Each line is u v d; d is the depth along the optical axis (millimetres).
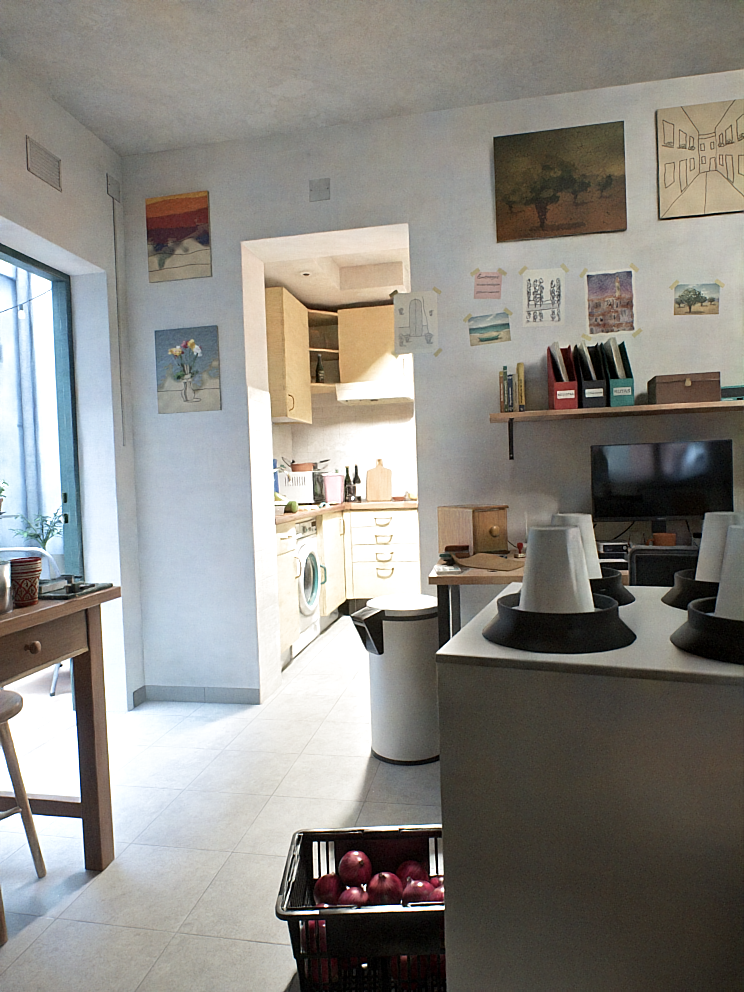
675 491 2488
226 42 2283
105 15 2123
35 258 2715
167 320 3040
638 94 2609
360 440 5431
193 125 2808
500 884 702
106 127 2794
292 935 1236
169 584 3090
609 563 2064
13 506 5295
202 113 2719
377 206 2830
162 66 2400
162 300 3041
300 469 4977
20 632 1467
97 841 1730
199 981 1332
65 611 1560
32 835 1687
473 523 2500
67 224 2650
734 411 2587
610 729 649
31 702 3155
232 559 3023
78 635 1673
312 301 5032
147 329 3062
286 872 1344
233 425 2997
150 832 1925
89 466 2970
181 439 3050
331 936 1237
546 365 2720
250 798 2117
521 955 696
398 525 4792
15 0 2037
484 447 2782
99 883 1679
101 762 1743
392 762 2335
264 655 3088
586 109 2649
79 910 1571
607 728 651
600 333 2672
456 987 728
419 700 2319
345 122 2832
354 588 4875
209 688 3065
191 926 1503
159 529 3089
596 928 663
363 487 5441
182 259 2995
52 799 1772
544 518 2746
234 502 3011
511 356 2746
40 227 2487
